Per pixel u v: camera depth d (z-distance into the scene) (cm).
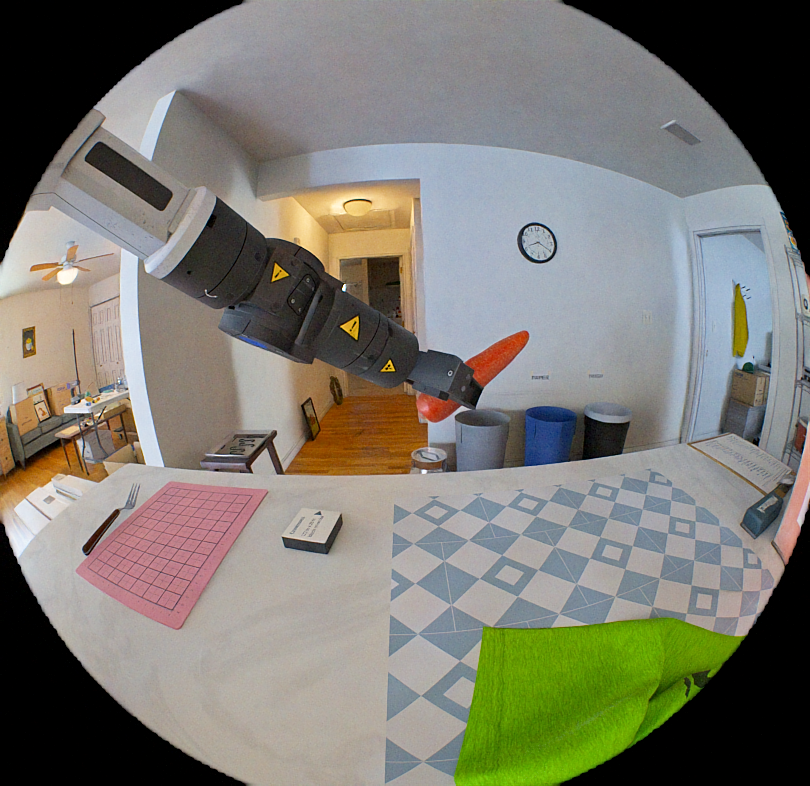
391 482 51.2
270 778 5.7
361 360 24.9
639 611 19.6
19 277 126.1
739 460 38.4
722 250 186.3
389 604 26.8
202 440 140.1
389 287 732.1
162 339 110.3
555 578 27.5
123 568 24.7
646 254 195.5
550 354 216.6
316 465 259.8
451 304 209.3
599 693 12.6
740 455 40.0
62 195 5.4
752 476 31.5
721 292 197.7
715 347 211.5
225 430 164.1
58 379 303.5
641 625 17.1
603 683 13.4
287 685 16.7
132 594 21.3
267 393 227.4
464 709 14.8
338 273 438.9
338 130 156.6
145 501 41.0
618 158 155.5
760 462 34.1
